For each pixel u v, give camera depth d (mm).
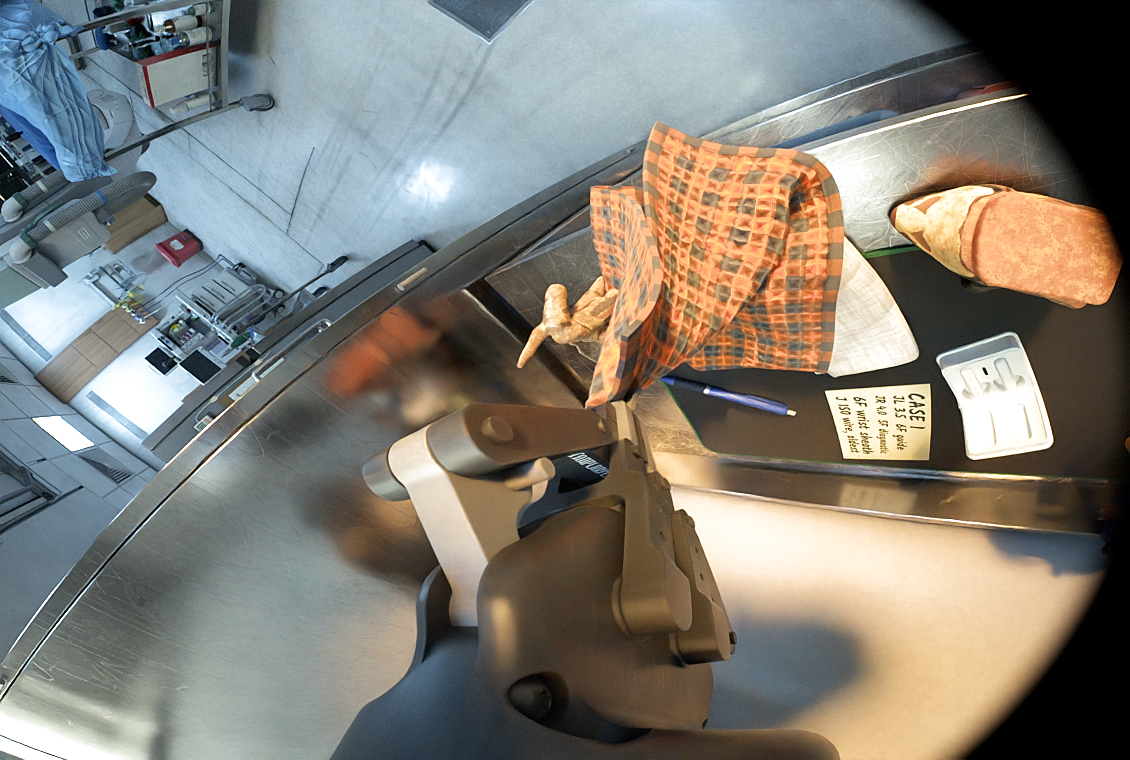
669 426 423
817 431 264
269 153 1549
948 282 101
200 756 207
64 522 1577
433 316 376
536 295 359
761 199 138
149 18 537
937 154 61
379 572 342
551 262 306
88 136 666
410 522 361
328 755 284
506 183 1118
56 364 3000
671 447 462
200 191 2404
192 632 246
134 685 202
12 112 816
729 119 539
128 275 3462
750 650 213
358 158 1327
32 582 967
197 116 975
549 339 415
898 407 181
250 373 1285
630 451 94
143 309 3522
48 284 1282
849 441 241
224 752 223
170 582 245
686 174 157
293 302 3720
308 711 286
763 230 146
